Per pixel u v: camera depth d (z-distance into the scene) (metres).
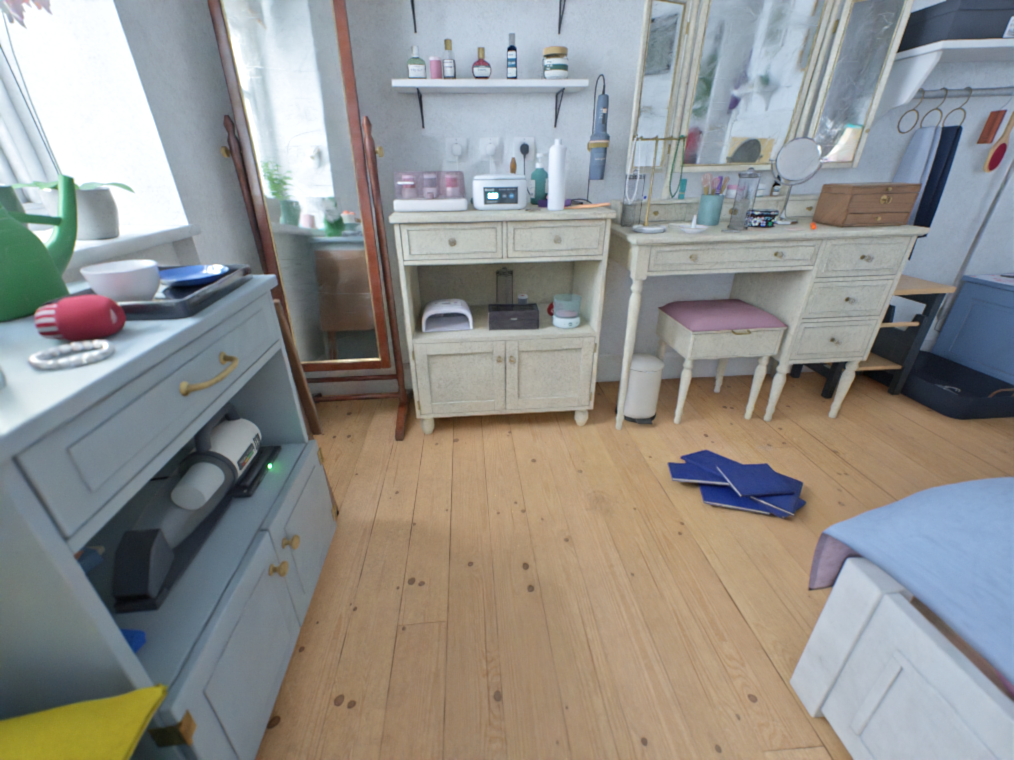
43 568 0.436
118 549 0.670
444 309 1.594
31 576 0.439
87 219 0.986
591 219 1.429
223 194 1.464
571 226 1.430
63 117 1.141
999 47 1.480
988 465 1.561
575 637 1.010
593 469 1.555
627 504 1.395
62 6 1.050
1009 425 1.787
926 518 0.643
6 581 0.439
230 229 1.495
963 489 0.651
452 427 1.812
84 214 0.978
